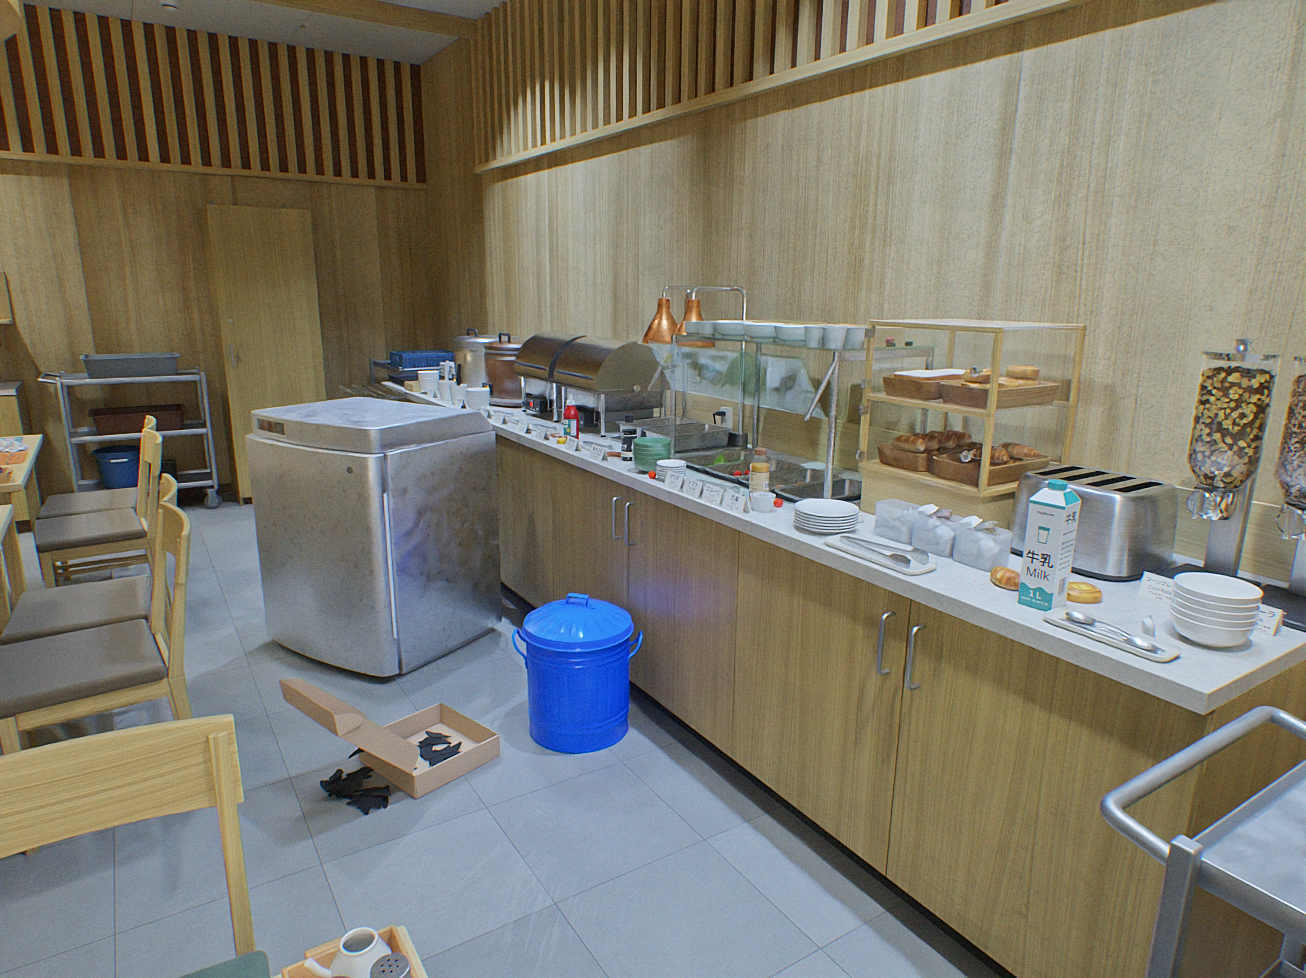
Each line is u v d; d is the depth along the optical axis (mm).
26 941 1873
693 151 3383
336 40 5386
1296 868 894
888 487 2212
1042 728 1560
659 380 3470
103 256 5223
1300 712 1538
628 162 3803
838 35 2642
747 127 3089
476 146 5147
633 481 2692
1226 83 1781
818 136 2794
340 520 2969
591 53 3870
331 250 5938
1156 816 1397
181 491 5733
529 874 2106
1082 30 2021
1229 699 1336
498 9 4703
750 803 2408
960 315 2411
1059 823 1555
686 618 2564
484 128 5025
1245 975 1693
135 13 4893
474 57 5017
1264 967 1754
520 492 3559
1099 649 1435
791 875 2115
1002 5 2134
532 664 2648
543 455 3312
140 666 2247
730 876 2109
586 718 2626
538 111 4387
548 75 4245
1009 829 1651
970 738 1705
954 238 2396
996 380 1895
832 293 2828
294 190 5730
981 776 1693
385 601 3005
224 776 1286
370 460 2872
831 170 2763
